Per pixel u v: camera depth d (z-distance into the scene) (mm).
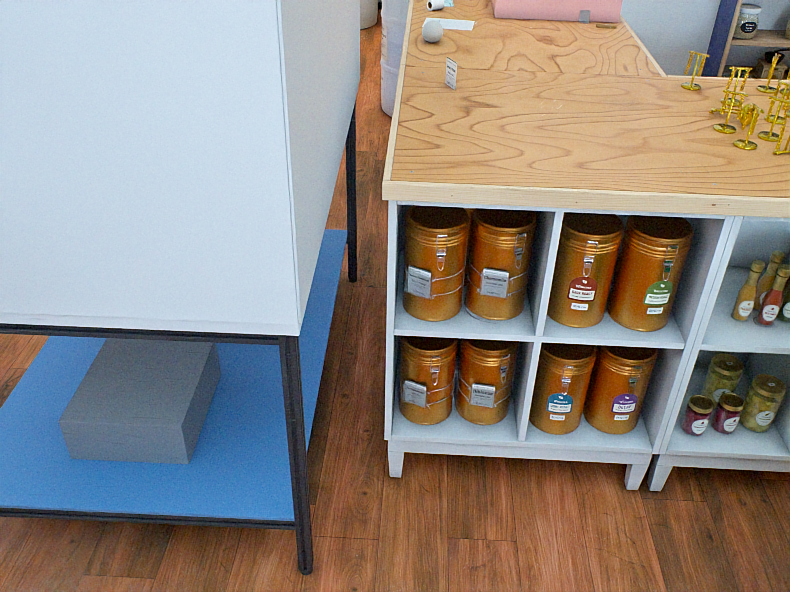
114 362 2060
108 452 1931
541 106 2031
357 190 3745
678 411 1988
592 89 2152
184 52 1152
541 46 2484
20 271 1402
